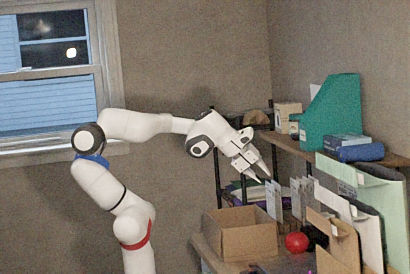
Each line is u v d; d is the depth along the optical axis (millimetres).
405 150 2826
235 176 4413
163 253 4381
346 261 2467
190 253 4415
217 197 4344
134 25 4179
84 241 4275
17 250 4202
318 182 3562
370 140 2907
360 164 2674
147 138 2806
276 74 4272
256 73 4361
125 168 4271
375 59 2992
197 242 3533
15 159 4124
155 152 4295
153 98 4253
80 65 4267
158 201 4335
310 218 2562
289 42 3991
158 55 4229
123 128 2765
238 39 4313
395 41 2808
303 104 3882
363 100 3148
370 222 2391
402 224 2373
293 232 3224
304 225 3444
